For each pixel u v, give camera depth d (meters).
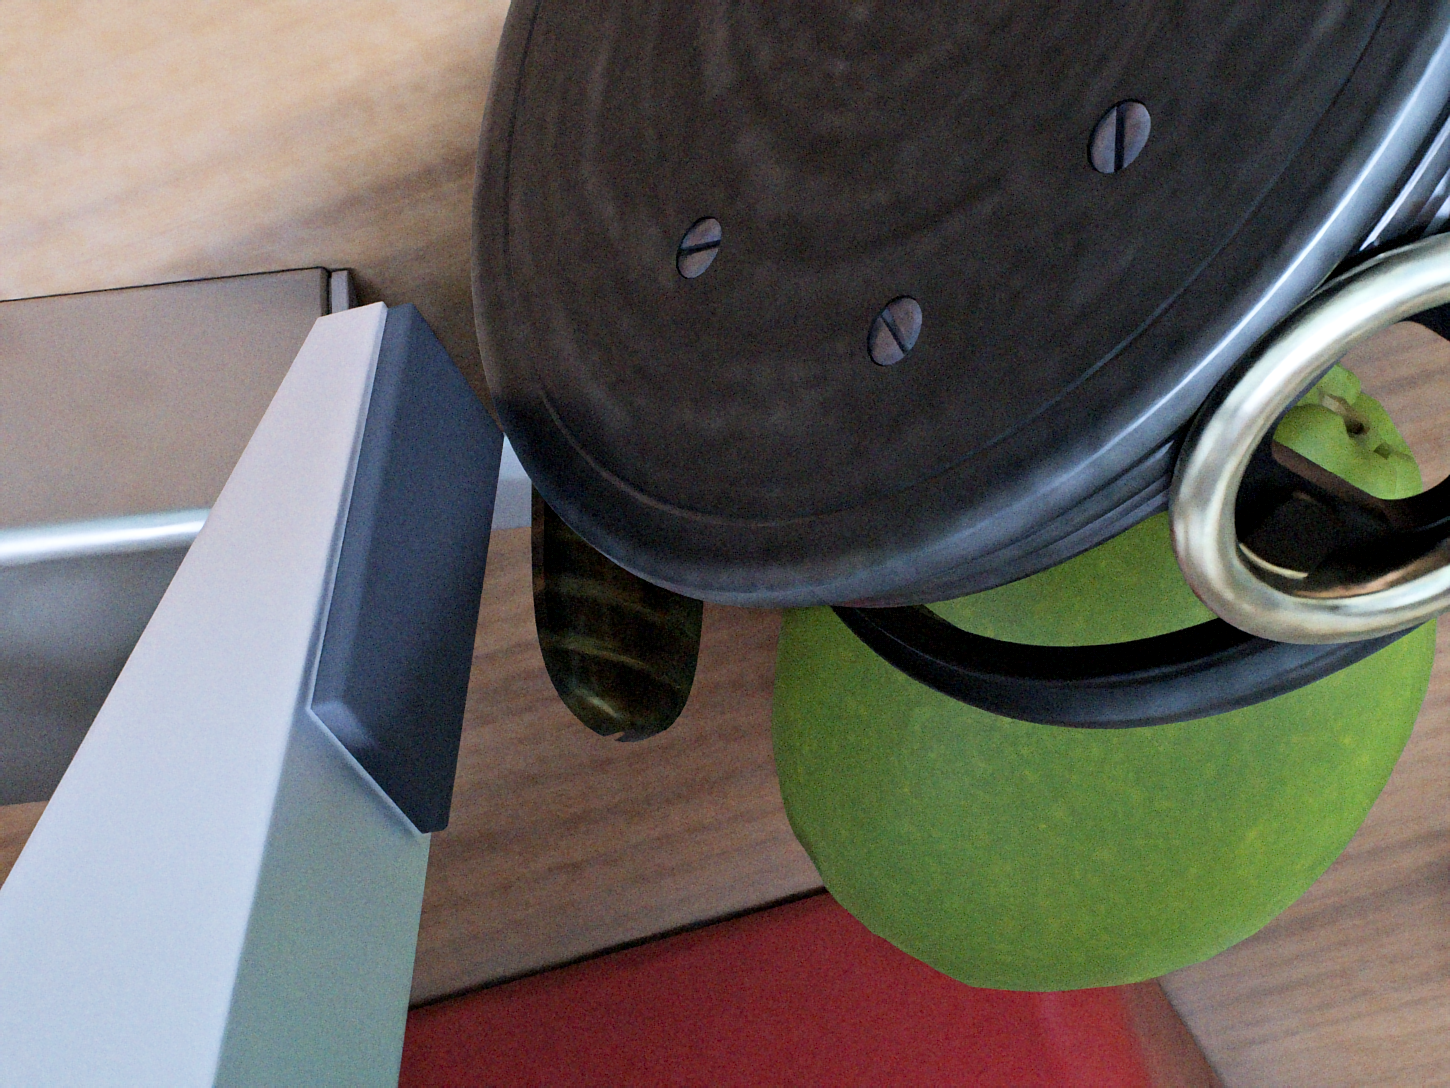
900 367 0.133
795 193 0.145
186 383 0.220
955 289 0.132
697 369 0.147
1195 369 0.117
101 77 0.207
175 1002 0.127
